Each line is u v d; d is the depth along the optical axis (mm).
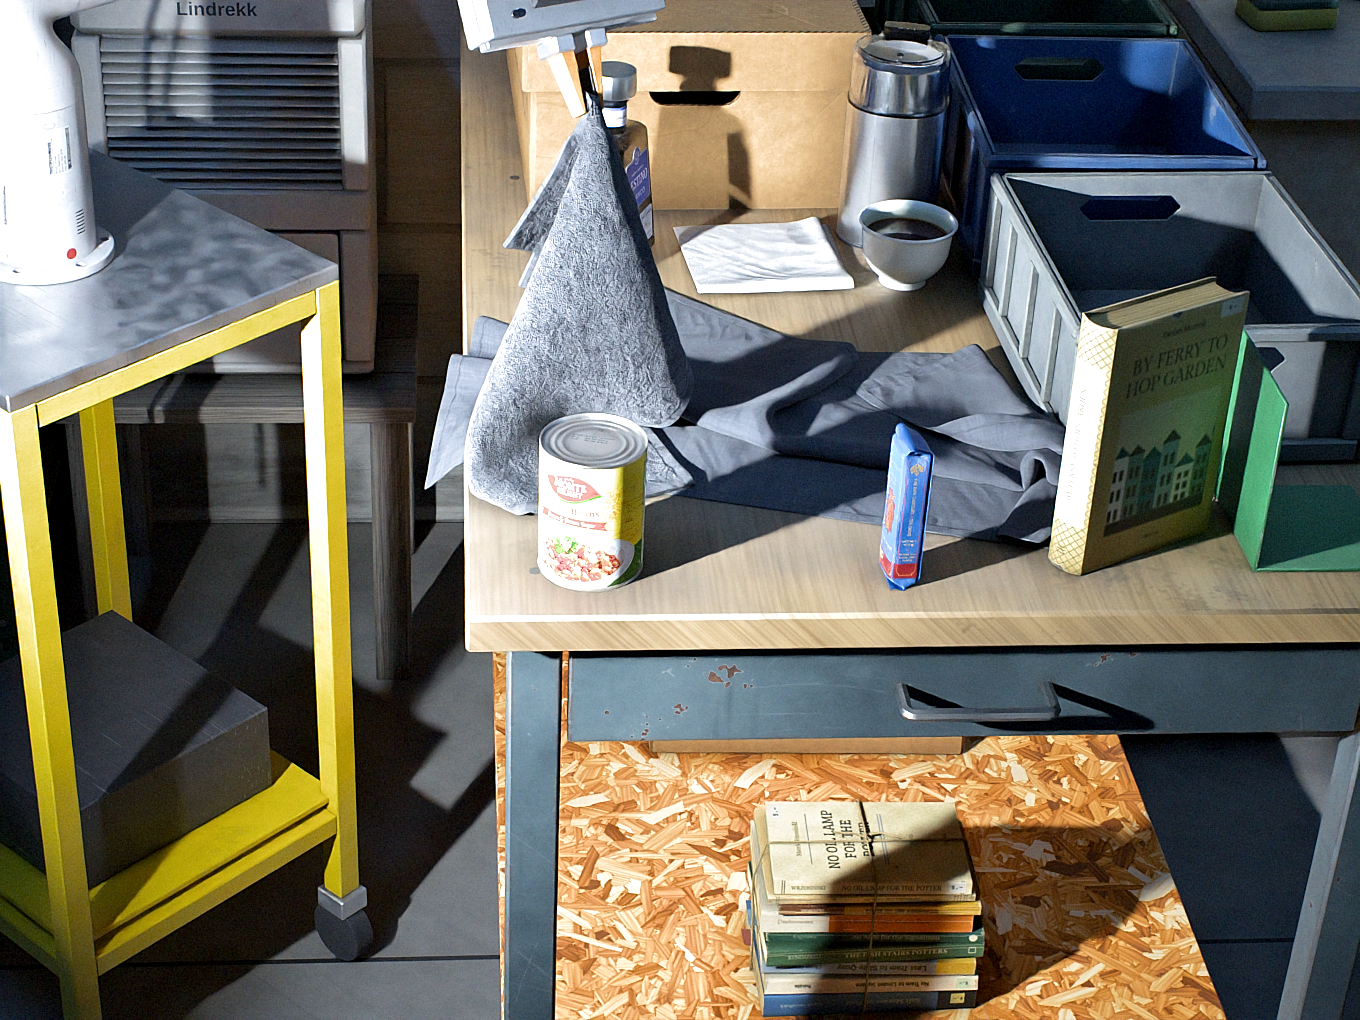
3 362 2056
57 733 2194
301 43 2719
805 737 1828
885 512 1747
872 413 1957
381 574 3021
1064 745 2677
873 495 1860
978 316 2130
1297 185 2604
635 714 1805
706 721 1813
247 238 2280
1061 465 1757
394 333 3050
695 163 2270
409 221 3191
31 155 2131
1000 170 2132
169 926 2413
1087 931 2417
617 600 1726
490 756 2981
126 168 2403
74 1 2099
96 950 2359
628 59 2202
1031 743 2678
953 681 1812
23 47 2078
